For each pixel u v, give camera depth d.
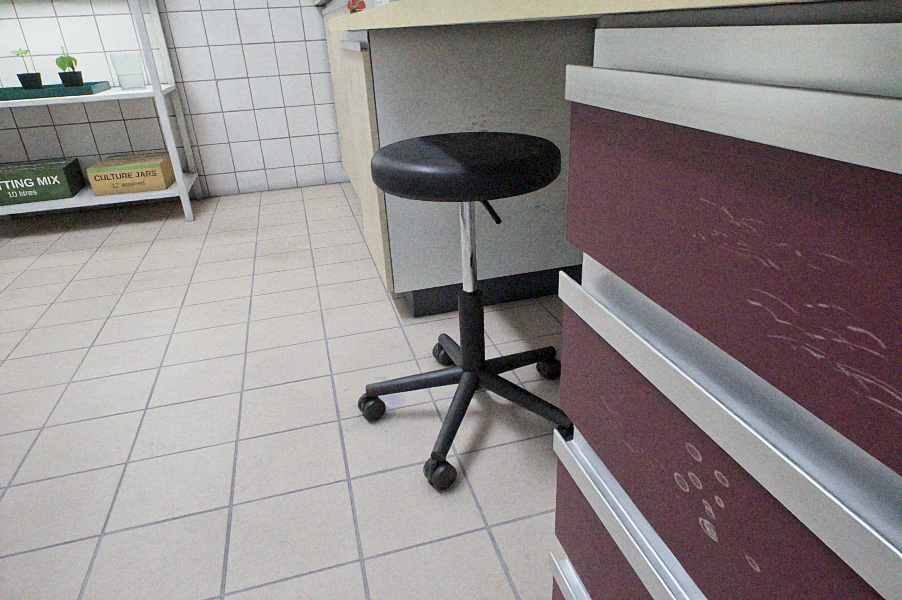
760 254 0.245
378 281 1.900
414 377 1.194
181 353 1.526
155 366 1.471
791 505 0.245
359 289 1.849
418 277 1.591
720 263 0.270
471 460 1.099
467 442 1.147
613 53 0.356
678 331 0.337
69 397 1.360
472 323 1.118
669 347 0.348
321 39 2.854
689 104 0.267
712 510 0.306
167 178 2.646
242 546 0.939
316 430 1.204
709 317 0.284
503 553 0.903
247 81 2.840
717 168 0.262
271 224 2.529
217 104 2.845
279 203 2.838
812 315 0.224
